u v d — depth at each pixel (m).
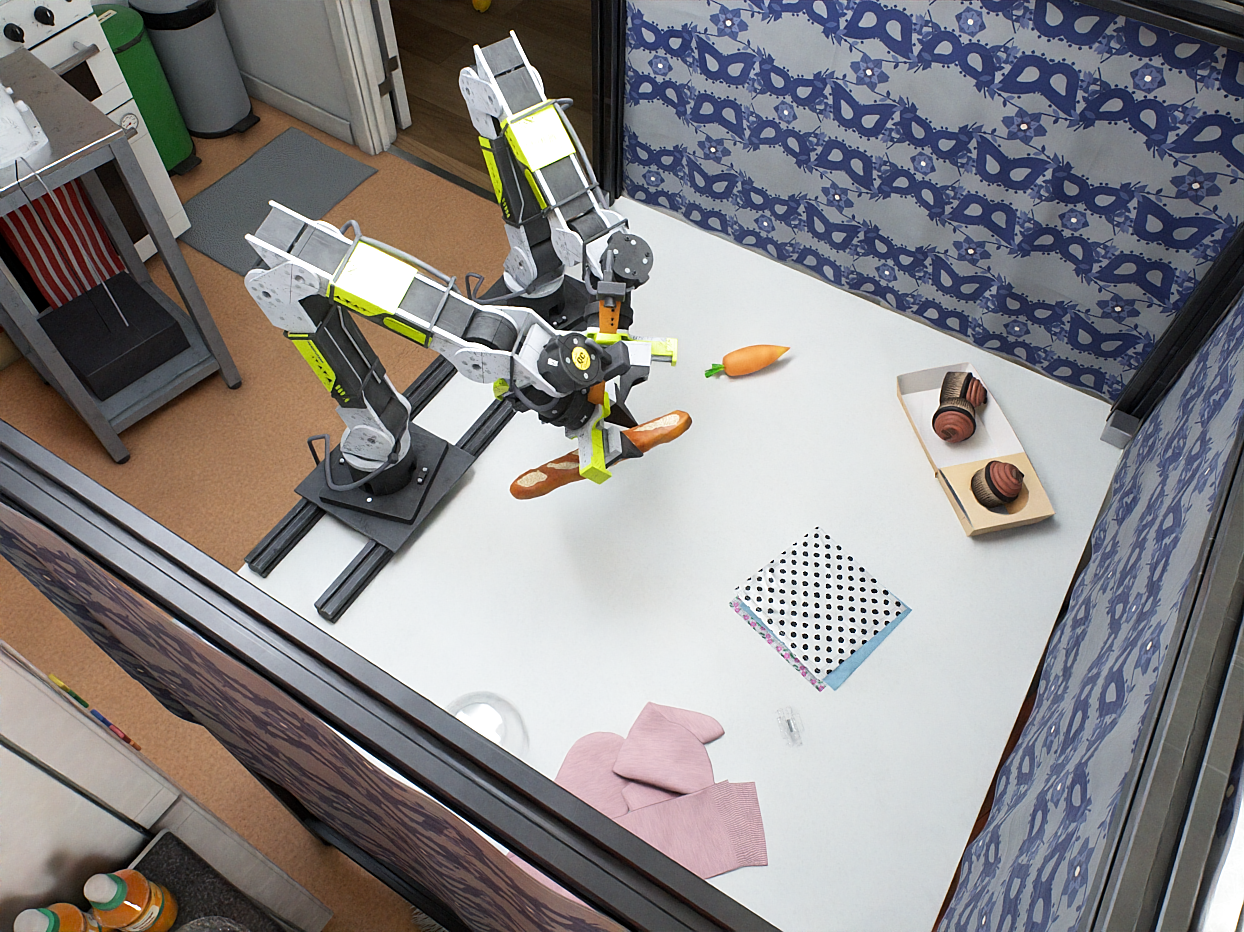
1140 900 0.526
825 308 1.639
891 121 1.392
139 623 0.751
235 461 2.552
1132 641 0.934
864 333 1.607
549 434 1.485
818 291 1.661
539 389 1.073
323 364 1.152
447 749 0.580
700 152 1.623
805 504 1.416
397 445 1.298
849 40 1.342
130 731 2.140
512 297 1.475
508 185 1.359
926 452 1.449
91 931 1.027
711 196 1.680
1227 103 1.133
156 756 2.109
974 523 1.349
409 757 0.569
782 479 1.441
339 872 1.977
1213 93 1.132
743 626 1.306
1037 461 1.462
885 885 1.121
